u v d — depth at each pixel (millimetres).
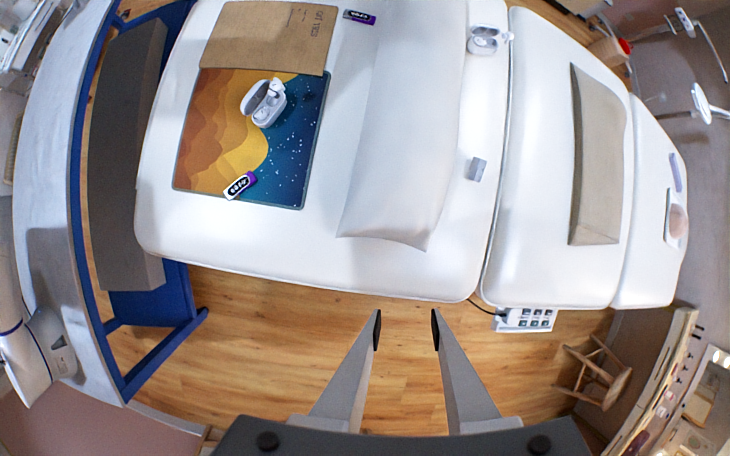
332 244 401
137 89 620
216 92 346
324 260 403
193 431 963
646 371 913
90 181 625
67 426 404
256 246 386
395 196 289
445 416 1207
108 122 613
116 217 660
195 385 1005
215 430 1032
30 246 287
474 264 440
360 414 101
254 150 366
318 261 402
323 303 1044
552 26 415
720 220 453
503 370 1223
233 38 335
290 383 1065
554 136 436
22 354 129
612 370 1220
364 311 1071
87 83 313
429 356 1141
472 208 426
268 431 54
